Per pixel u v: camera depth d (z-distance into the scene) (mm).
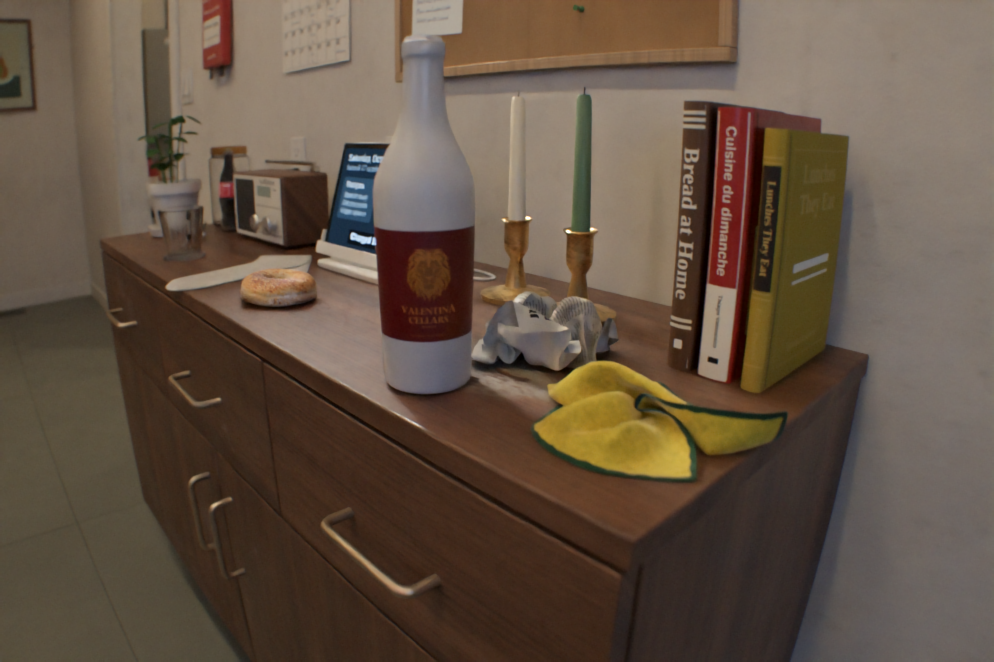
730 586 481
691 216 548
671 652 430
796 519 569
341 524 611
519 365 600
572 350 585
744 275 530
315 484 639
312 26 1315
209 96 1842
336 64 1279
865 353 628
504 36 910
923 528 600
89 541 1556
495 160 990
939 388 573
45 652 1165
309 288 798
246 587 934
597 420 455
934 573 595
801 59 620
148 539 1591
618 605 357
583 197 706
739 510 451
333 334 686
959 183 528
